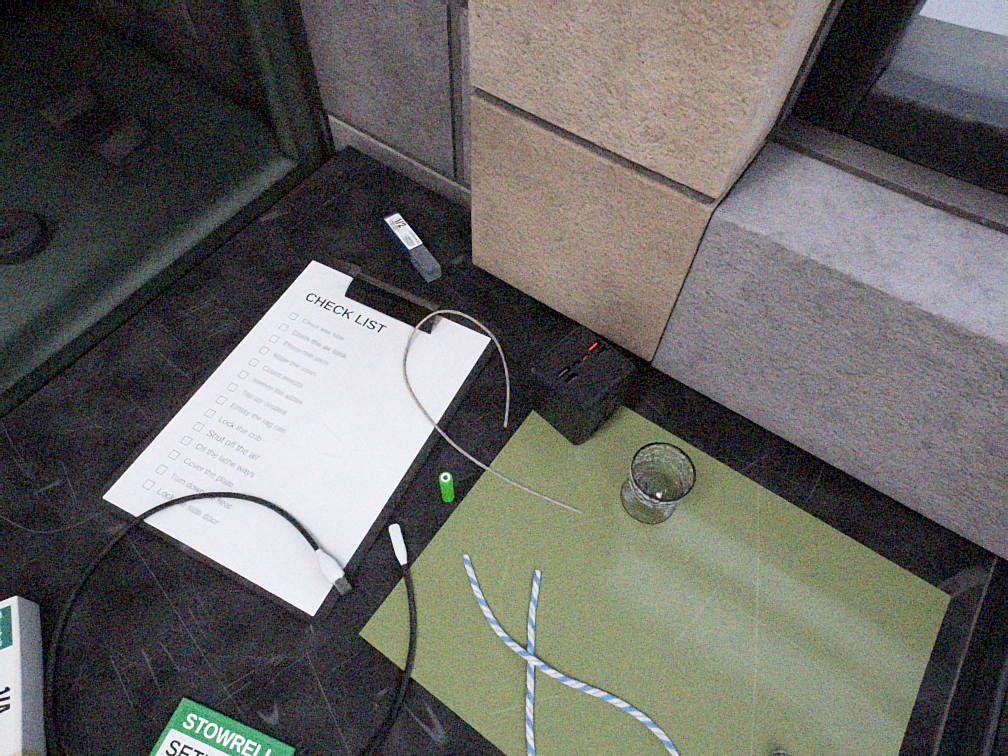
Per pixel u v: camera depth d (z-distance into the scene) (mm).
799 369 532
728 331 548
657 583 555
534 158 539
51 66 917
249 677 517
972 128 461
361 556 561
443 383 646
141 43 980
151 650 526
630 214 520
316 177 791
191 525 572
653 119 450
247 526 572
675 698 512
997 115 461
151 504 581
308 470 598
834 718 507
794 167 496
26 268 745
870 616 545
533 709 507
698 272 522
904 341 458
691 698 512
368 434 617
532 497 591
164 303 695
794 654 529
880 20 448
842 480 605
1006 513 516
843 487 601
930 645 535
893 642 535
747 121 413
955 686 526
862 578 560
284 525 572
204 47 896
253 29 702
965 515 541
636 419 632
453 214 765
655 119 449
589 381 565
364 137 819
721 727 503
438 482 598
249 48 730
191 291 704
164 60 975
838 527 583
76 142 821
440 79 673
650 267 548
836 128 510
